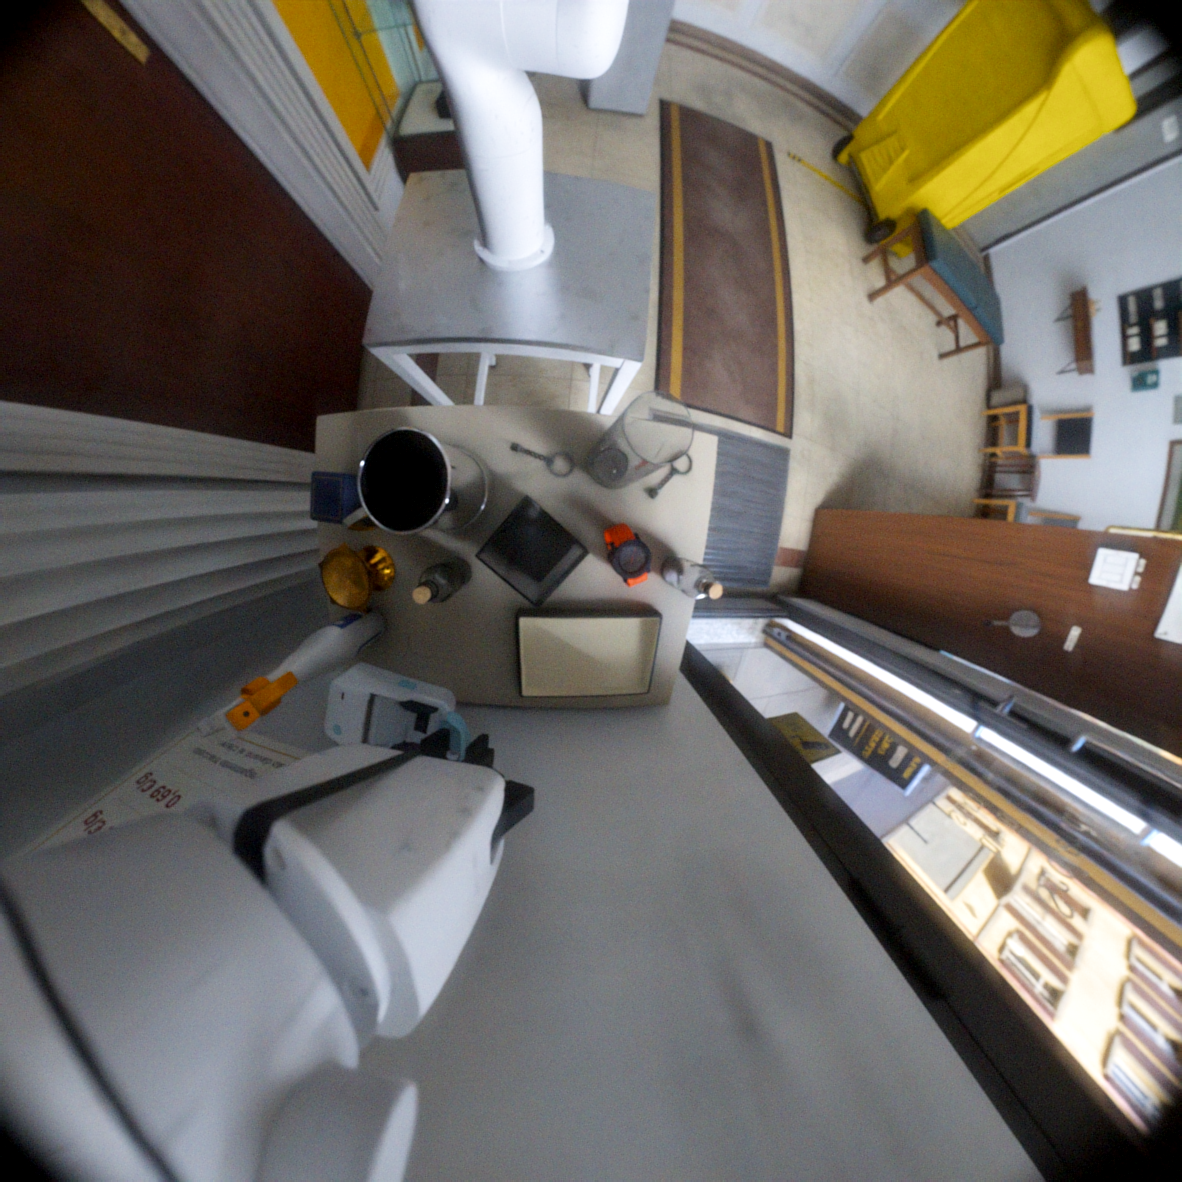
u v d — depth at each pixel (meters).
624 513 0.311
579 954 0.107
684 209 0.714
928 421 1.082
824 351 0.947
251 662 0.339
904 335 0.909
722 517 1.137
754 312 0.885
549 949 0.109
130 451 0.157
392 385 0.872
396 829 0.054
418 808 0.067
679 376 0.962
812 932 0.095
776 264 0.804
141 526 0.122
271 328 0.406
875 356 0.954
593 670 0.354
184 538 0.170
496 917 0.127
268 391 0.470
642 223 0.256
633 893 0.152
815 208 0.675
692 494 0.311
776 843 0.178
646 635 0.348
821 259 0.785
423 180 0.198
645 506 0.311
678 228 0.749
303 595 0.639
